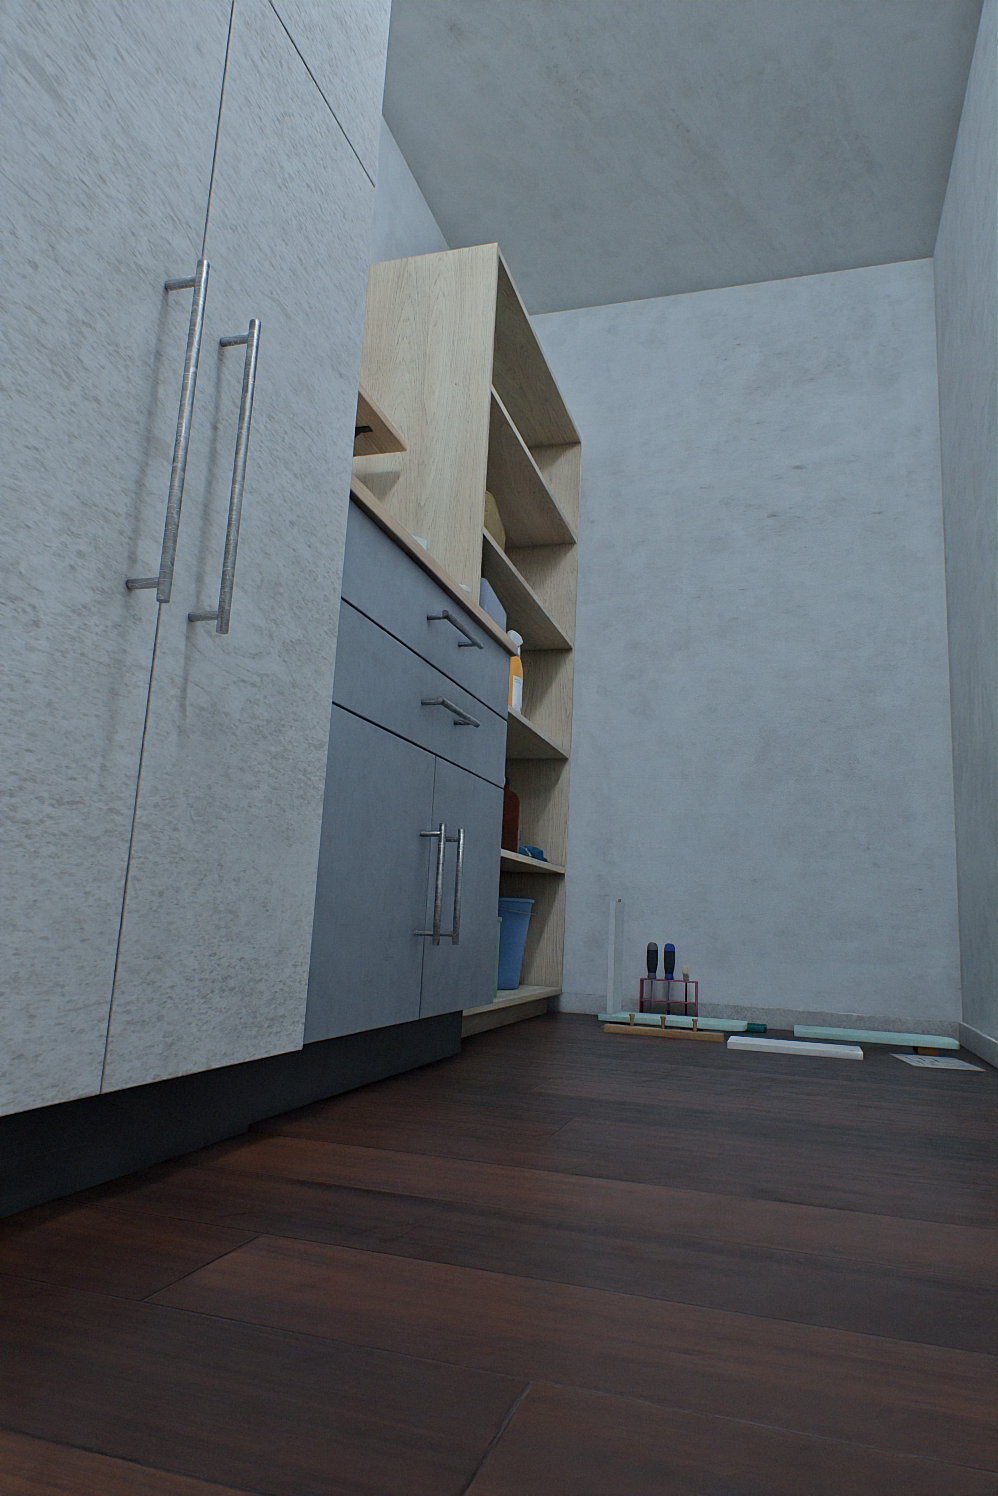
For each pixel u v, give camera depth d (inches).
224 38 39.91
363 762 54.04
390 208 107.11
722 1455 19.48
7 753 28.65
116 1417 19.73
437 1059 71.91
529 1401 21.28
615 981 102.61
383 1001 56.41
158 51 35.74
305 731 46.06
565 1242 32.09
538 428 125.66
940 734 111.23
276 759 43.47
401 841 59.15
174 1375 21.62
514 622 113.90
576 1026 101.64
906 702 113.02
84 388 31.87
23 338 29.36
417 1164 41.25
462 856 64.80
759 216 117.04
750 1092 64.75
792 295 127.13
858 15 90.97
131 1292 26.10
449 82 100.57
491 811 76.64
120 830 33.41
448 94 102.04
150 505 35.10
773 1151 47.32
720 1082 68.43
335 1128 47.35
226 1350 22.97
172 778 36.22
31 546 29.61
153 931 35.08
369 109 53.58
